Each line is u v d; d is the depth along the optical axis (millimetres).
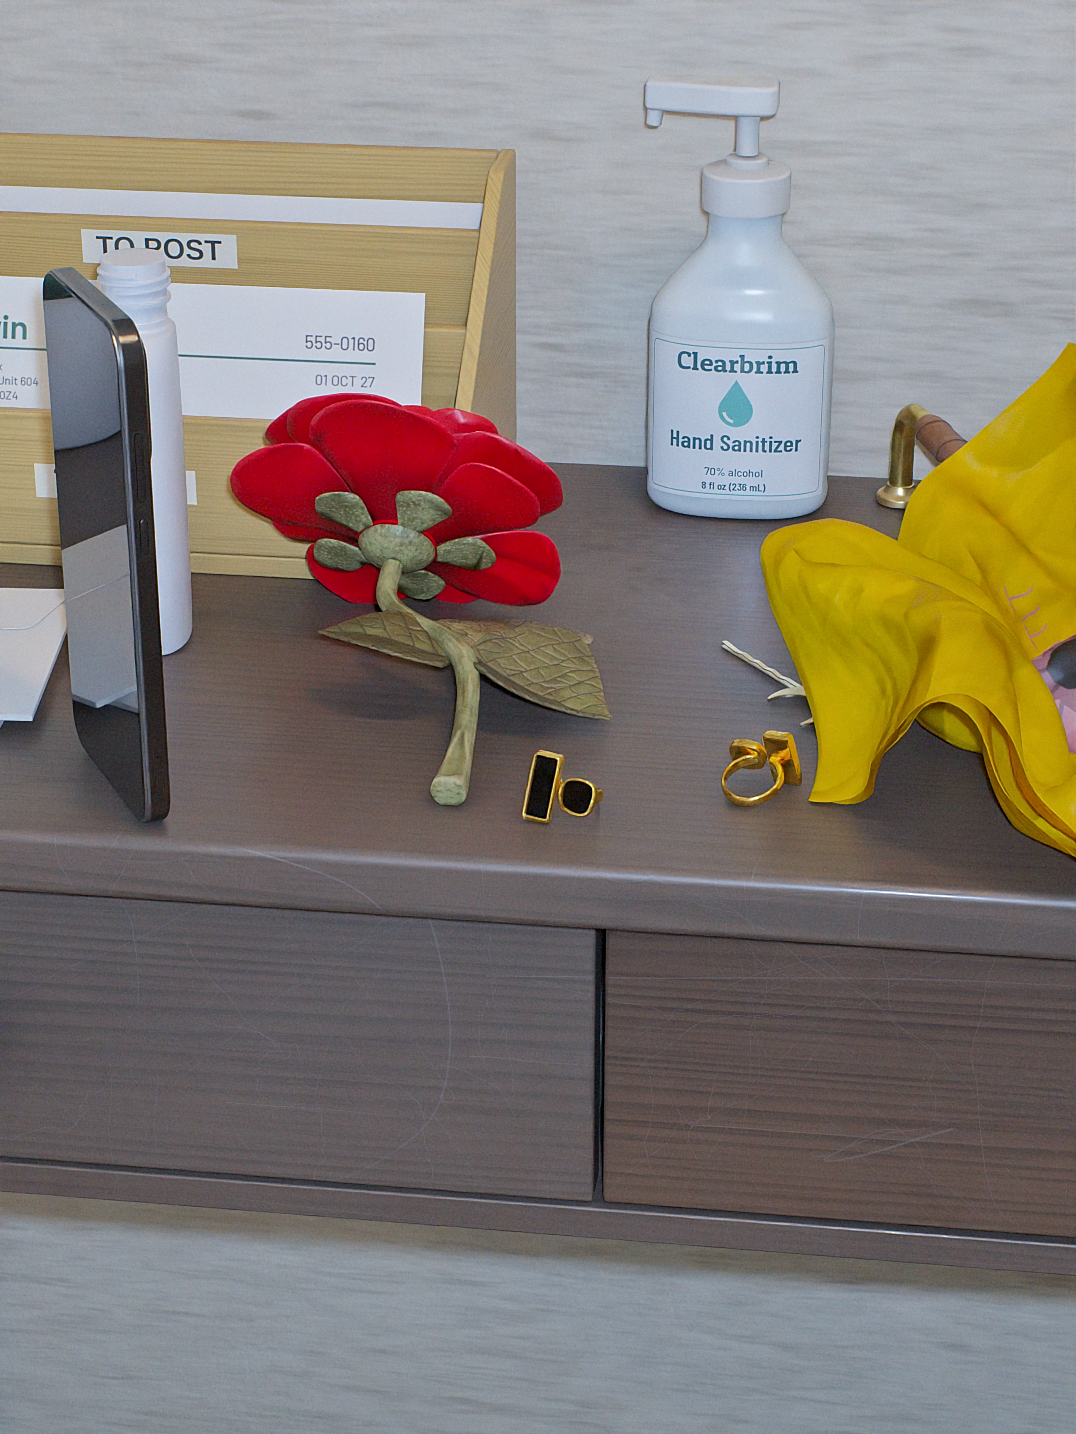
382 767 943
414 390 1079
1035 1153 926
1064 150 1128
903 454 1141
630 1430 1418
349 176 1138
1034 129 1126
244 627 1043
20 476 1080
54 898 934
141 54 1160
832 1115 930
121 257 983
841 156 1141
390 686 999
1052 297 1153
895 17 1115
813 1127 933
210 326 1086
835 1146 935
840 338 1172
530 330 1187
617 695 992
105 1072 959
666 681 1002
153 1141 969
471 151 1129
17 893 935
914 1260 949
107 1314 1429
